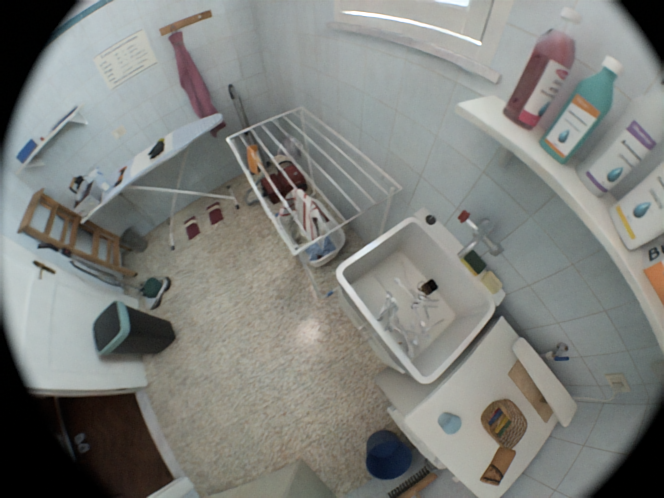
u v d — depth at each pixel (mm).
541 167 253
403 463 804
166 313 1365
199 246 1700
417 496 509
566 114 207
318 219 778
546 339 559
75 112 528
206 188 1977
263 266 1632
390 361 883
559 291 460
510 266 616
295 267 1638
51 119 448
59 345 445
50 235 680
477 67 361
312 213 785
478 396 519
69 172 769
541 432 400
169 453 765
